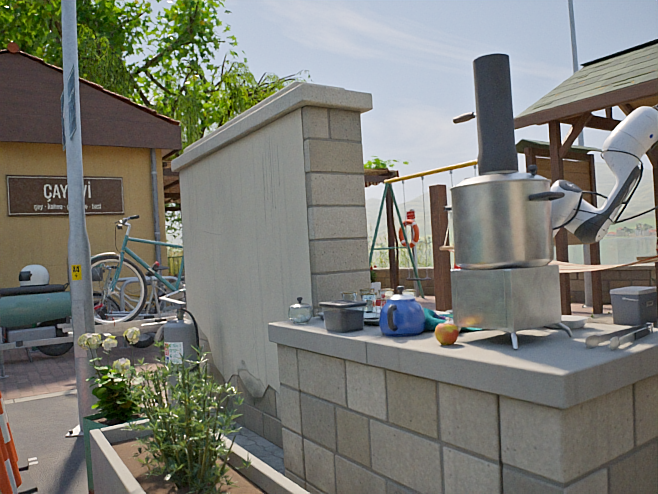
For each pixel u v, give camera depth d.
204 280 3.459
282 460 2.525
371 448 1.551
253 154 2.757
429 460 1.343
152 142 7.693
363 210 2.458
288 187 2.465
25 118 6.796
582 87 5.276
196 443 1.433
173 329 3.107
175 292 5.131
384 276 11.999
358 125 2.458
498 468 1.161
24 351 6.309
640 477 1.185
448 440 1.283
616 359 1.096
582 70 6.065
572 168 6.530
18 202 6.949
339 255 2.381
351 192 2.426
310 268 2.342
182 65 14.198
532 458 1.083
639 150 1.485
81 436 3.020
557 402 1.005
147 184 7.914
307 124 2.313
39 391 4.189
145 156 7.908
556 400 1.006
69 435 3.015
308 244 2.340
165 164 8.169
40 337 5.567
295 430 1.930
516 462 1.117
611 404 1.120
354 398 1.606
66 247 7.286
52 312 5.603
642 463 1.190
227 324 3.169
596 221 1.482
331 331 1.722
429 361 1.296
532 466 1.083
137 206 7.827
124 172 7.737
